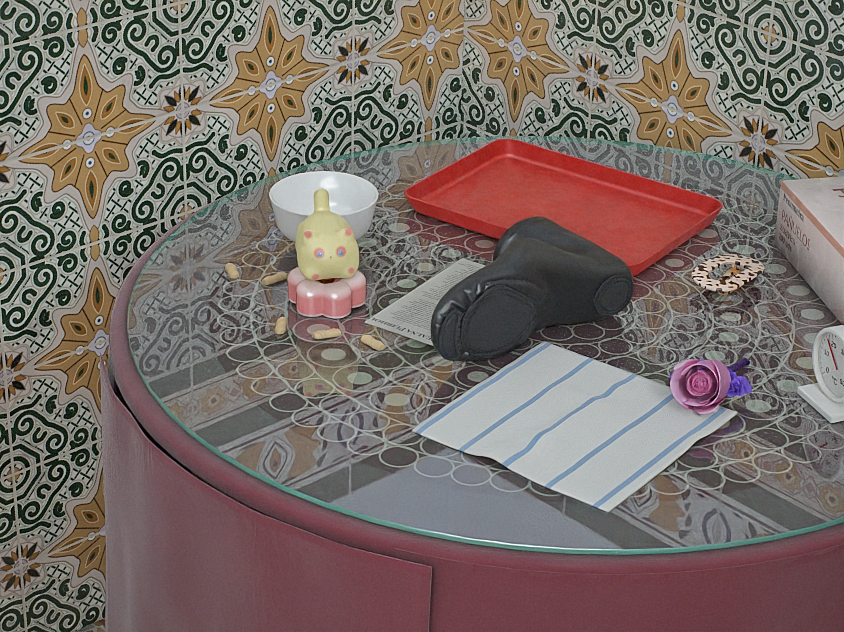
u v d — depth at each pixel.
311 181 2.198
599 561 1.679
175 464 1.813
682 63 2.588
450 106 2.916
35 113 2.429
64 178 2.494
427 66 2.855
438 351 1.918
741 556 1.692
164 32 2.517
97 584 2.782
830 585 1.733
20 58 2.386
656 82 2.632
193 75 2.573
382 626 1.721
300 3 2.652
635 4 2.618
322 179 2.199
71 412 2.638
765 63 2.487
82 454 2.678
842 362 1.871
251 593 1.785
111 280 2.604
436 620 1.709
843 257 2.026
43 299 2.540
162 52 2.526
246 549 1.767
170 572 1.870
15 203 2.457
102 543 2.761
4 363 2.534
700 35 2.551
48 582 2.719
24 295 2.517
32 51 2.394
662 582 1.678
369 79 2.787
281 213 2.120
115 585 2.066
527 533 1.713
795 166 2.500
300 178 2.192
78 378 2.625
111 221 2.568
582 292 1.993
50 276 2.534
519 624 1.697
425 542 1.698
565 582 1.675
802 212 2.120
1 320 2.507
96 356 2.633
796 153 2.493
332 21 2.701
